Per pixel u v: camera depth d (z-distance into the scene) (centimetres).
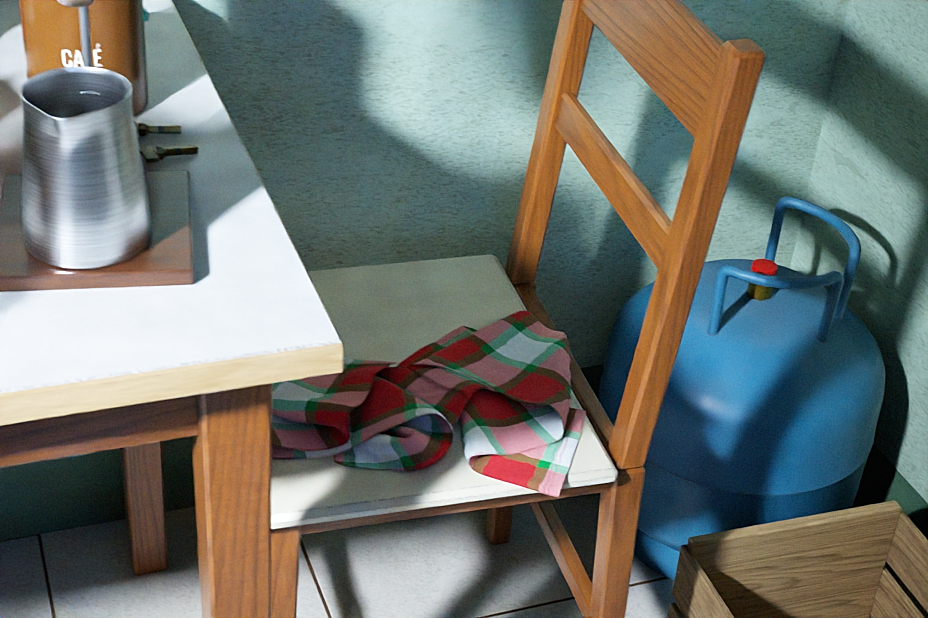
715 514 184.2
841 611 190.4
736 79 126.3
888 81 190.3
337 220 186.9
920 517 196.5
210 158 128.7
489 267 175.7
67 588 189.5
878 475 204.4
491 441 146.1
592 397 158.5
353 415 148.8
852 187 201.1
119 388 102.3
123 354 103.8
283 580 143.4
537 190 169.4
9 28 148.6
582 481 144.9
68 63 128.0
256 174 126.8
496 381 154.4
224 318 108.4
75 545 196.1
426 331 163.6
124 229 109.8
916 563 181.2
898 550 184.7
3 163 125.5
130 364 102.9
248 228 119.2
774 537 178.2
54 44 127.3
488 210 194.2
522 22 180.6
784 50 196.7
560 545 172.5
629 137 195.6
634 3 145.4
